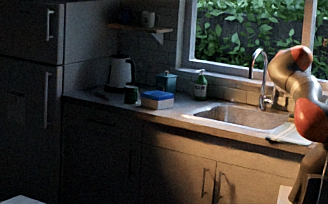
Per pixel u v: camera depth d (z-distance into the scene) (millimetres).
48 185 4438
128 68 4370
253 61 3849
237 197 3666
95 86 4568
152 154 3967
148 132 3962
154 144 3948
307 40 3970
